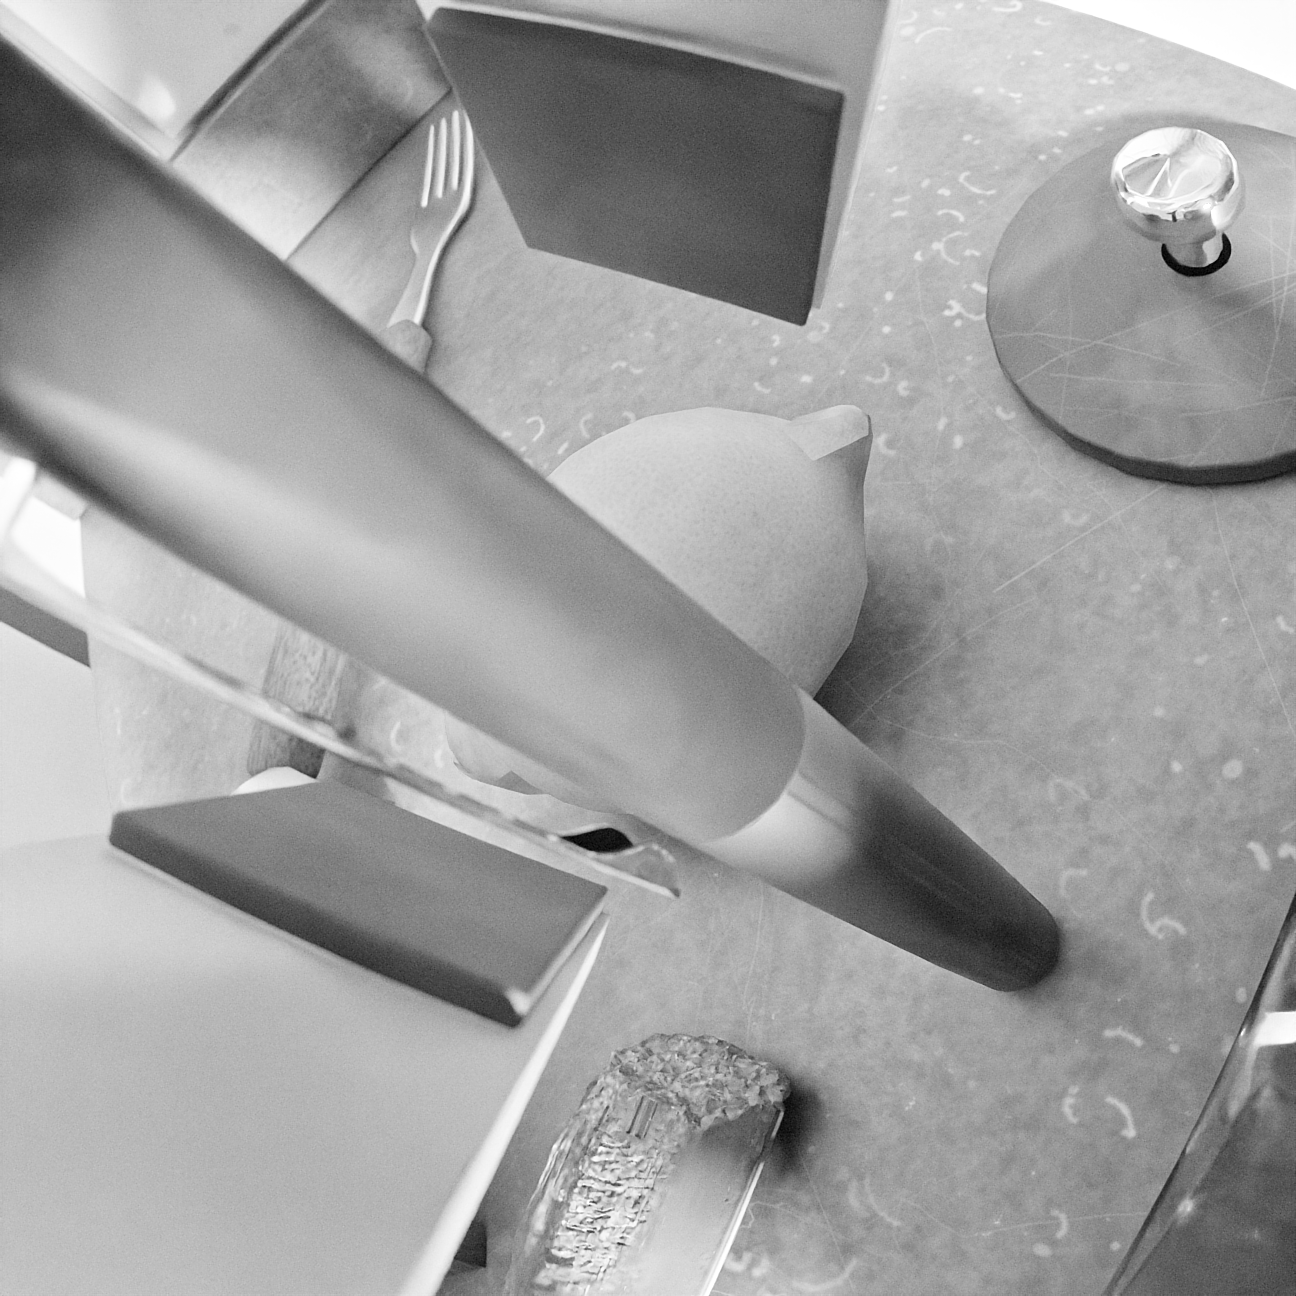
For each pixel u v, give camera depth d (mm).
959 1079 124
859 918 86
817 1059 136
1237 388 131
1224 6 279
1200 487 137
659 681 55
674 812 63
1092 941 122
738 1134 124
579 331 229
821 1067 135
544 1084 157
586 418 215
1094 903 124
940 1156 121
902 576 160
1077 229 156
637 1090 128
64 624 405
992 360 166
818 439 133
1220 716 124
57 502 356
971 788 140
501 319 249
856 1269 120
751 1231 130
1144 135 131
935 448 166
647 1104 126
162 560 303
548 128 59
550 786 143
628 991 156
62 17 257
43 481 348
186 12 280
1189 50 168
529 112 58
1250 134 145
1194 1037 110
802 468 131
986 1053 124
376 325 284
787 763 65
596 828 66
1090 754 133
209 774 241
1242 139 145
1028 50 192
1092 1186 109
